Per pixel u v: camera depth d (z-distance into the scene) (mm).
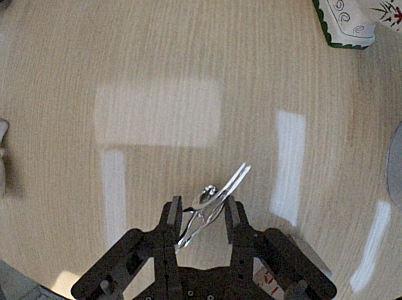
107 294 73
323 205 176
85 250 210
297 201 179
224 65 182
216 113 185
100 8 194
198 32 183
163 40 187
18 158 218
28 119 212
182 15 184
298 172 178
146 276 202
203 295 71
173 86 188
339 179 173
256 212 184
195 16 182
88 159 202
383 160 165
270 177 182
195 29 183
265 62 177
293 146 178
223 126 185
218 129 185
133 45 191
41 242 221
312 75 172
